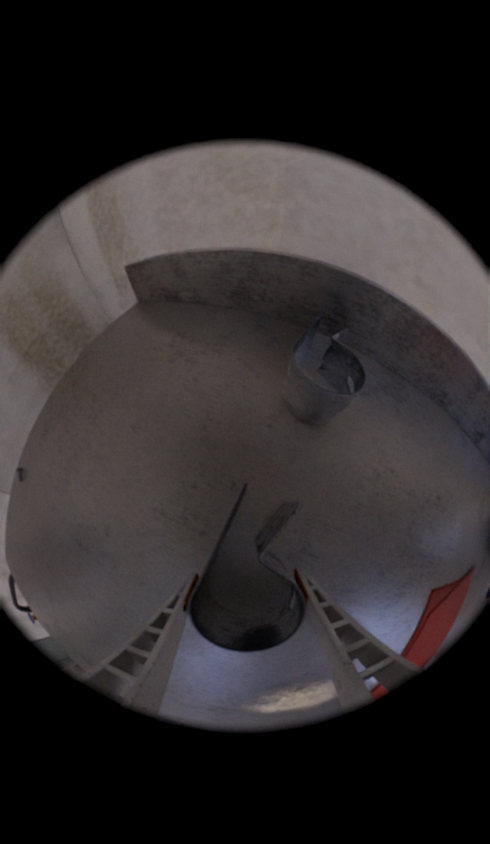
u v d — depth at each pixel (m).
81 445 0.125
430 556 0.076
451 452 0.112
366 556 0.089
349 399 0.096
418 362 0.119
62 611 0.051
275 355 0.155
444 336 0.075
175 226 0.108
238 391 0.140
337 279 0.105
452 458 0.109
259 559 0.062
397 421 0.128
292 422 0.129
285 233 0.097
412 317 0.089
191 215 0.091
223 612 0.074
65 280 0.158
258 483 0.113
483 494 0.080
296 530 0.100
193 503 0.108
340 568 0.088
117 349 0.174
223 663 0.056
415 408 0.133
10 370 0.134
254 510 0.106
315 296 0.133
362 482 0.110
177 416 0.133
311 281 0.120
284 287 0.139
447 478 0.102
